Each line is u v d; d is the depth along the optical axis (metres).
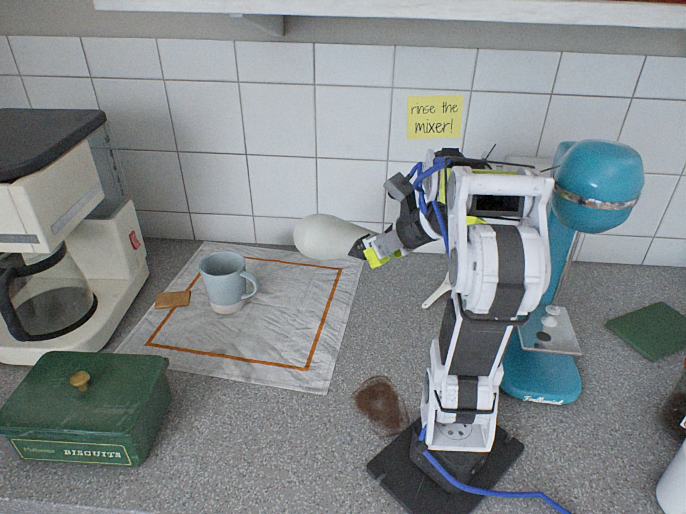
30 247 0.617
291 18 0.792
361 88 0.841
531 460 0.619
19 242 0.612
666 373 0.748
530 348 0.670
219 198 0.989
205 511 0.557
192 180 0.969
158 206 1.011
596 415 0.680
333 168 0.931
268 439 0.639
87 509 0.559
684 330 0.819
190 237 1.050
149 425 0.614
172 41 0.819
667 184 0.898
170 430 0.648
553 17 0.499
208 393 0.702
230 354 0.766
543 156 0.886
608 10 0.491
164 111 0.891
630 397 0.708
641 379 0.737
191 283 0.920
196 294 0.892
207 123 0.898
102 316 0.776
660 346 0.786
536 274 0.383
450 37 0.790
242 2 0.513
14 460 0.605
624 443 0.642
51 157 0.618
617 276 0.965
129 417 0.572
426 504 0.560
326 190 0.960
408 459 0.608
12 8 0.814
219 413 0.673
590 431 0.657
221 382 0.719
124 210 0.824
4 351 0.715
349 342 0.796
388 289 0.917
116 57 0.841
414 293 0.908
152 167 0.959
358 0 0.504
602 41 0.776
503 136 0.870
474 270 0.388
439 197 0.572
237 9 0.517
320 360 0.759
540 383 0.700
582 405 0.694
